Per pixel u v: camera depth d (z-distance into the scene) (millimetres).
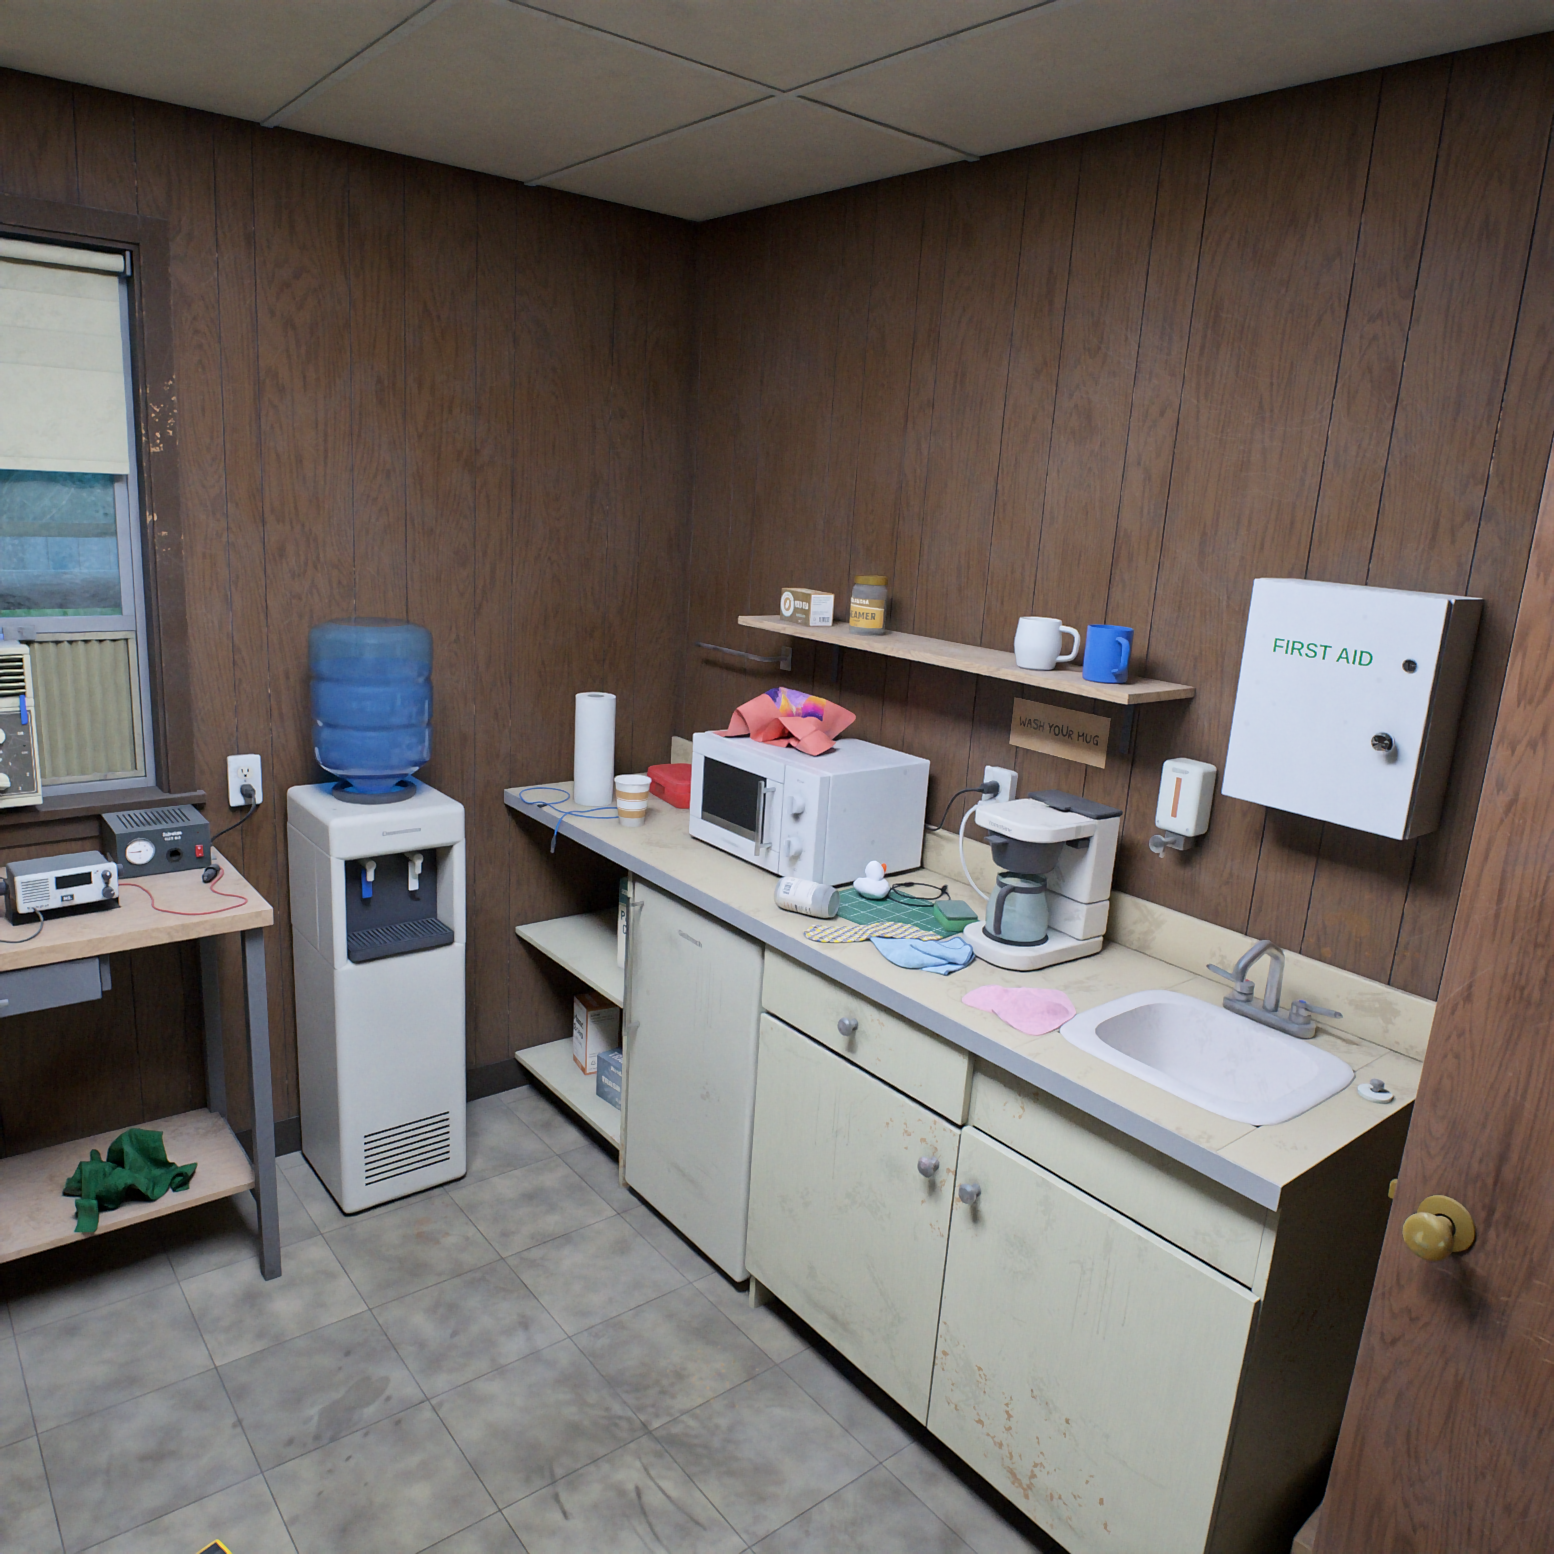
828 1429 2176
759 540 3025
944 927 2266
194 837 2441
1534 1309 1236
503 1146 3040
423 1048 2716
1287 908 1998
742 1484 2040
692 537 3256
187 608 2515
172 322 2362
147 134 2270
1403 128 1721
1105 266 2146
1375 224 1768
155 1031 2669
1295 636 1806
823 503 2819
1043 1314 1817
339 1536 1882
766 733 2622
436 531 2828
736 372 3029
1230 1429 1576
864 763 2492
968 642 2504
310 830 2576
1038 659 2159
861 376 2673
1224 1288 1558
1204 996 2034
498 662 3010
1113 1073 1733
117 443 2399
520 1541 1898
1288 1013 1929
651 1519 1957
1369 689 1725
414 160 2600
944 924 2267
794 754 2536
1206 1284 1579
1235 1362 1555
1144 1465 1691
